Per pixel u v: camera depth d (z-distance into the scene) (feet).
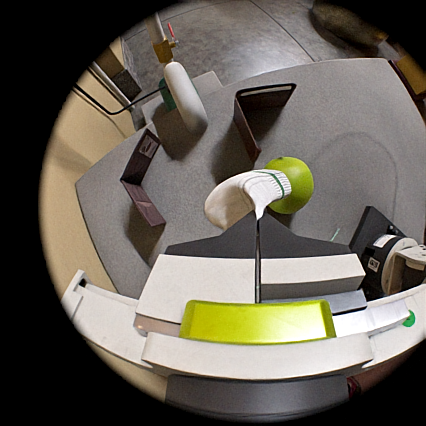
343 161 0.957
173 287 0.182
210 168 0.876
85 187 0.785
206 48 2.643
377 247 0.827
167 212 0.852
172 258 0.220
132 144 0.826
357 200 0.967
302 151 0.929
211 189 0.877
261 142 0.904
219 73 2.679
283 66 2.811
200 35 2.621
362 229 0.917
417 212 1.042
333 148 0.950
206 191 0.875
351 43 2.996
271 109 0.911
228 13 2.680
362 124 0.979
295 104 0.926
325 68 0.955
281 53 2.810
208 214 0.492
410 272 0.536
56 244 0.513
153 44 0.753
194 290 0.182
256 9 2.756
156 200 0.845
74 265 0.594
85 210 0.786
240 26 2.715
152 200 0.843
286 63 2.818
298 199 0.726
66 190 0.711
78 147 0.924
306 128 0.932
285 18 2.837
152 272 0.197
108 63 1.462
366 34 2.425
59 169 0.668
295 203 0.735
